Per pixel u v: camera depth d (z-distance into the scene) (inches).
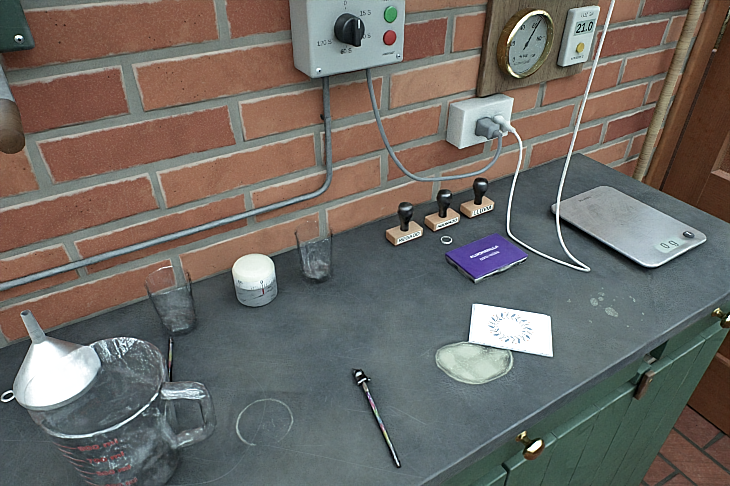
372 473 22.30
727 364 59.45
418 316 30.12
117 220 28.15
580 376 26.61
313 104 30.79
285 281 32.62
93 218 27.30
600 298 31.45
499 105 36.80
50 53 22.63
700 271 33.61
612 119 48.36
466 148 39.82
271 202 32.70
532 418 24.93
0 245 25.55
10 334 28.11
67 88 23.66
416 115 35.41
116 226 28.30
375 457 22.90
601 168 45.13
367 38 27.75
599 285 32.43
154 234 29.66
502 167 43.21
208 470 22.38
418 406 25.08
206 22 25.38
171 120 26.92
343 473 22.29
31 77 22.82
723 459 59.82
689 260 34.55
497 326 29.26
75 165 25.53
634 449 43.71
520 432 25.03
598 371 26.88
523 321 29.59
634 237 35.45
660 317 30.14
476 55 35.59
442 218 37.13
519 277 33.04
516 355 27.74
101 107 24.82
